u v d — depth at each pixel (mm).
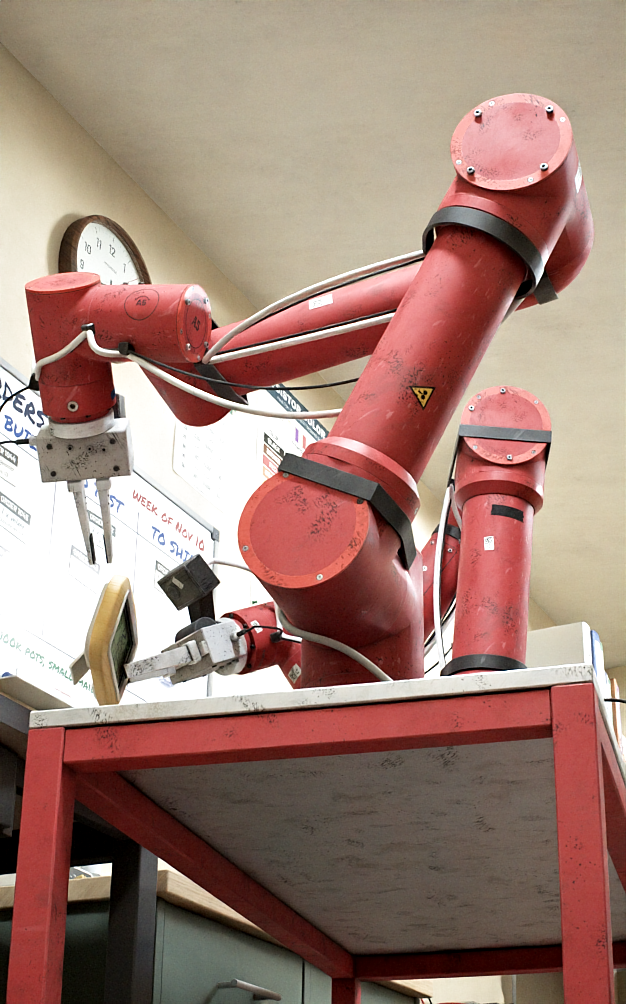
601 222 3346
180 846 1537
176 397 1662
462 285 1425
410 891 1799
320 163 3188
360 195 3279
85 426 1648
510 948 2089
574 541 4726
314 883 1768
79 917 1958
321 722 1243
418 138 3115
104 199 3112
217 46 2886
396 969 2110
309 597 1331
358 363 3862
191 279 3385
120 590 1726
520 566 1959
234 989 2039
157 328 1565
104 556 2841
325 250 3452
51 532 2704
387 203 3302
